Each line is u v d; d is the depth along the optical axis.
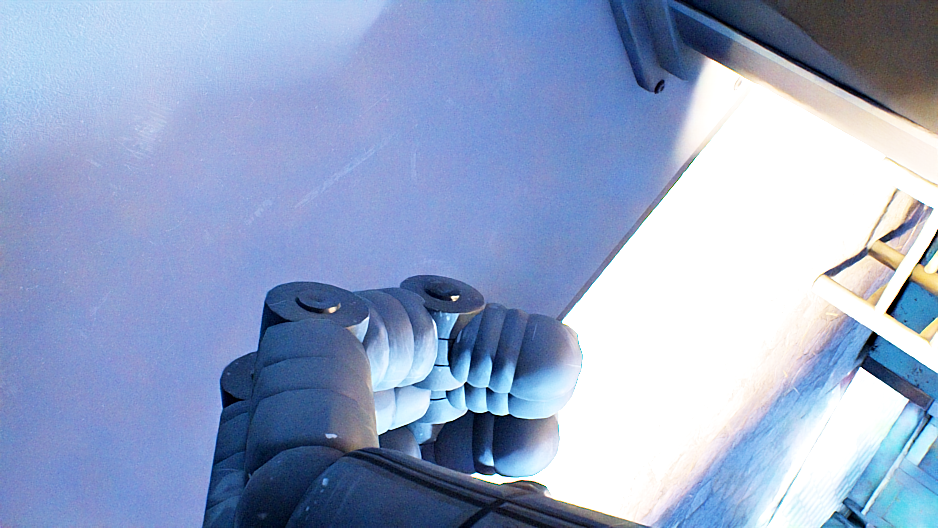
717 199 1.303
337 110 0.300
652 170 0.483
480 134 0.361
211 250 0.295
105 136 0.246
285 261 0.322
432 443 0.148
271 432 0.091
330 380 0.099
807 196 1.585
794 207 1.559
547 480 1.429
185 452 0.340
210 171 0.277
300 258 0.327
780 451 2.672
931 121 0.309
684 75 0.408
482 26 0.328
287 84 0.280
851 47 0.305
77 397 0.289
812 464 3.197
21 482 0.292
